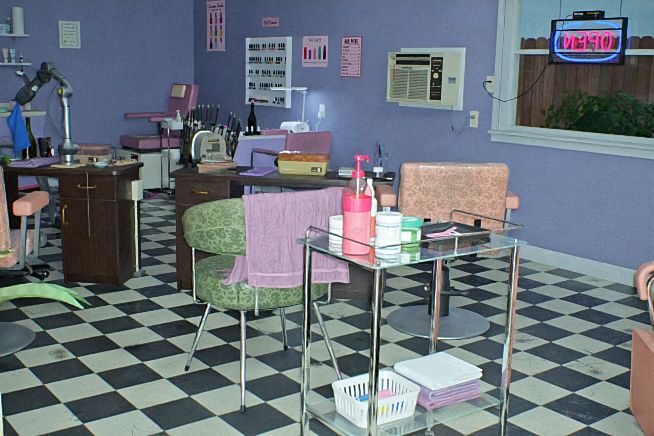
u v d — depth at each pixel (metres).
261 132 7.282
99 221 4.883
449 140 6.447
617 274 5.313
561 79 8.786
